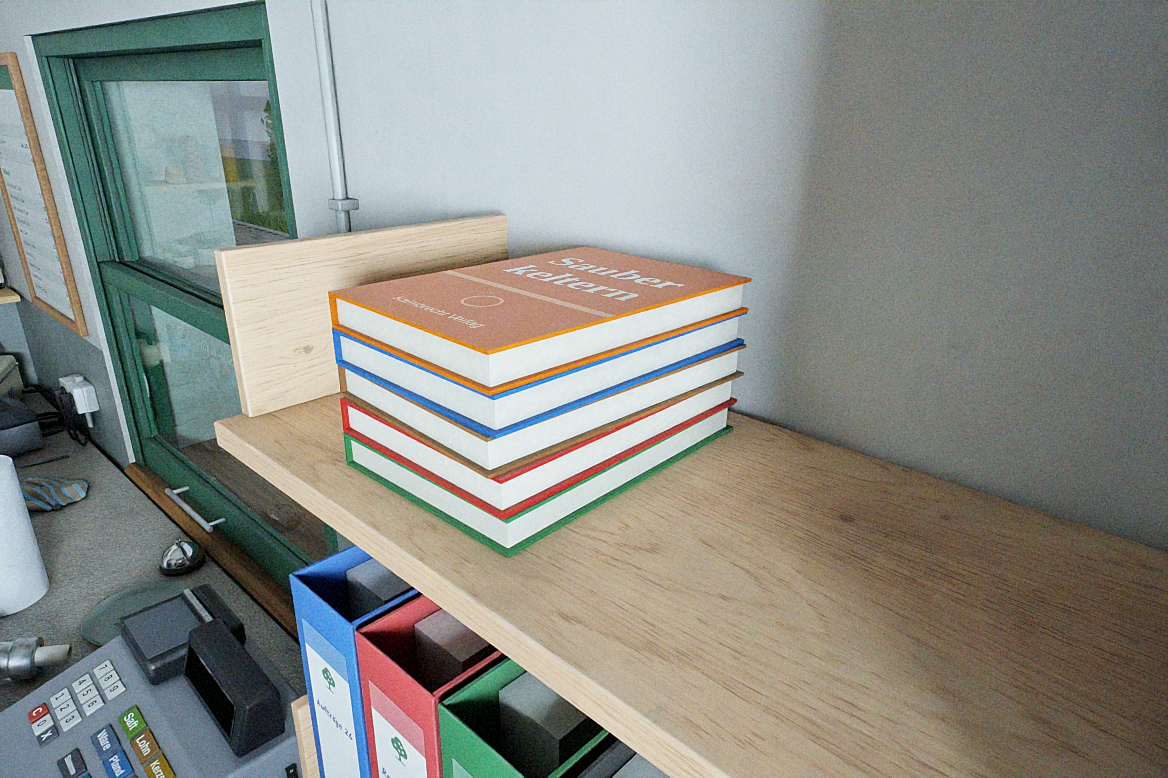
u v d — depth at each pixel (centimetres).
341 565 50.3
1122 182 36.9
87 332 188.3
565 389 38.1
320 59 79.1
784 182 48.9
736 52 48.9
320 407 55.1
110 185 168.6
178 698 97.2
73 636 136.1
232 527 157.5
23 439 202.4
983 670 30.3
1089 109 37.1
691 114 52.4
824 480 45.1
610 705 28.8
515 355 35.1
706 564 36.8
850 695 28.9
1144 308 37.6
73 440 212.4
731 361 48.8
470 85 67.4
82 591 148.3
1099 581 36.0
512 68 63.3
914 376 46.4
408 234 58.6
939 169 42.3
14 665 122.8
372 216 84.4
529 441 37.6
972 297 42.9
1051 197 39.0
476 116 68.0
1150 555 38.1
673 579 35.7
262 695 87.0
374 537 39.4
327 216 91.4
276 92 94.3
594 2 55.7
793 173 48.4
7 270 238.1
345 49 79.4
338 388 57.6
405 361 38.8
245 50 108.4
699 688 29.1
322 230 93.2
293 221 100.4
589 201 61.2
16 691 123.8
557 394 37.8
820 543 38.7
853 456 48.2
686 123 52.9
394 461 42.4
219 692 90.1
